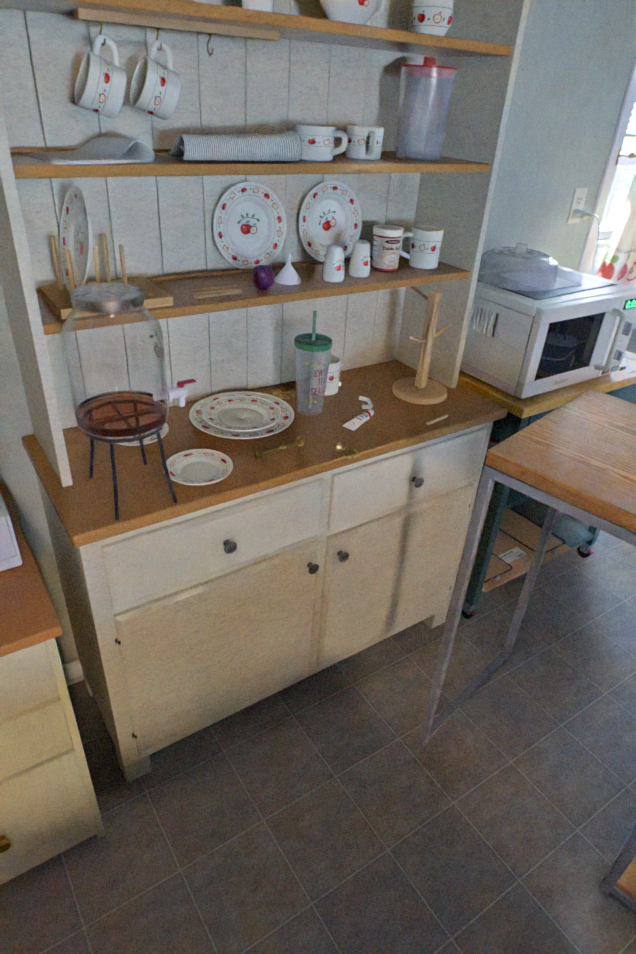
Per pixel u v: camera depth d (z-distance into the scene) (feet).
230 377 5.470
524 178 6.351
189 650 4.830
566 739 5.935
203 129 4.336
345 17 3.957
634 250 7.440
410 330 6.219
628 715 6.210
